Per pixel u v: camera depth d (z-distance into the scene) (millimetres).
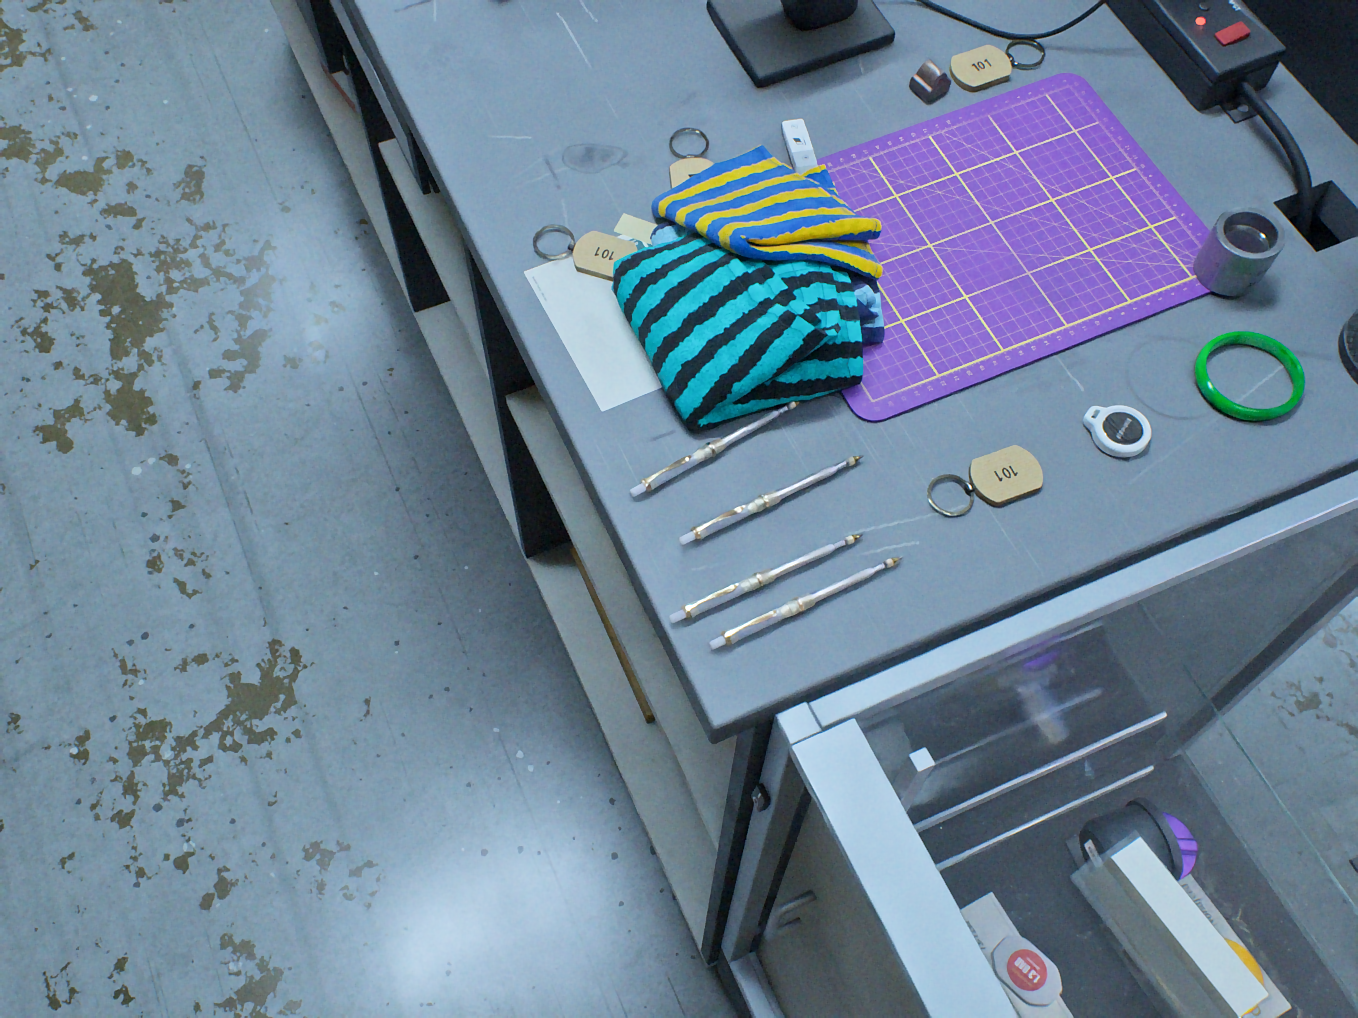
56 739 1770
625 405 904
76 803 1731
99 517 1925
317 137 2272
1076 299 946
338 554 1902
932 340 928
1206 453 892
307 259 2150
